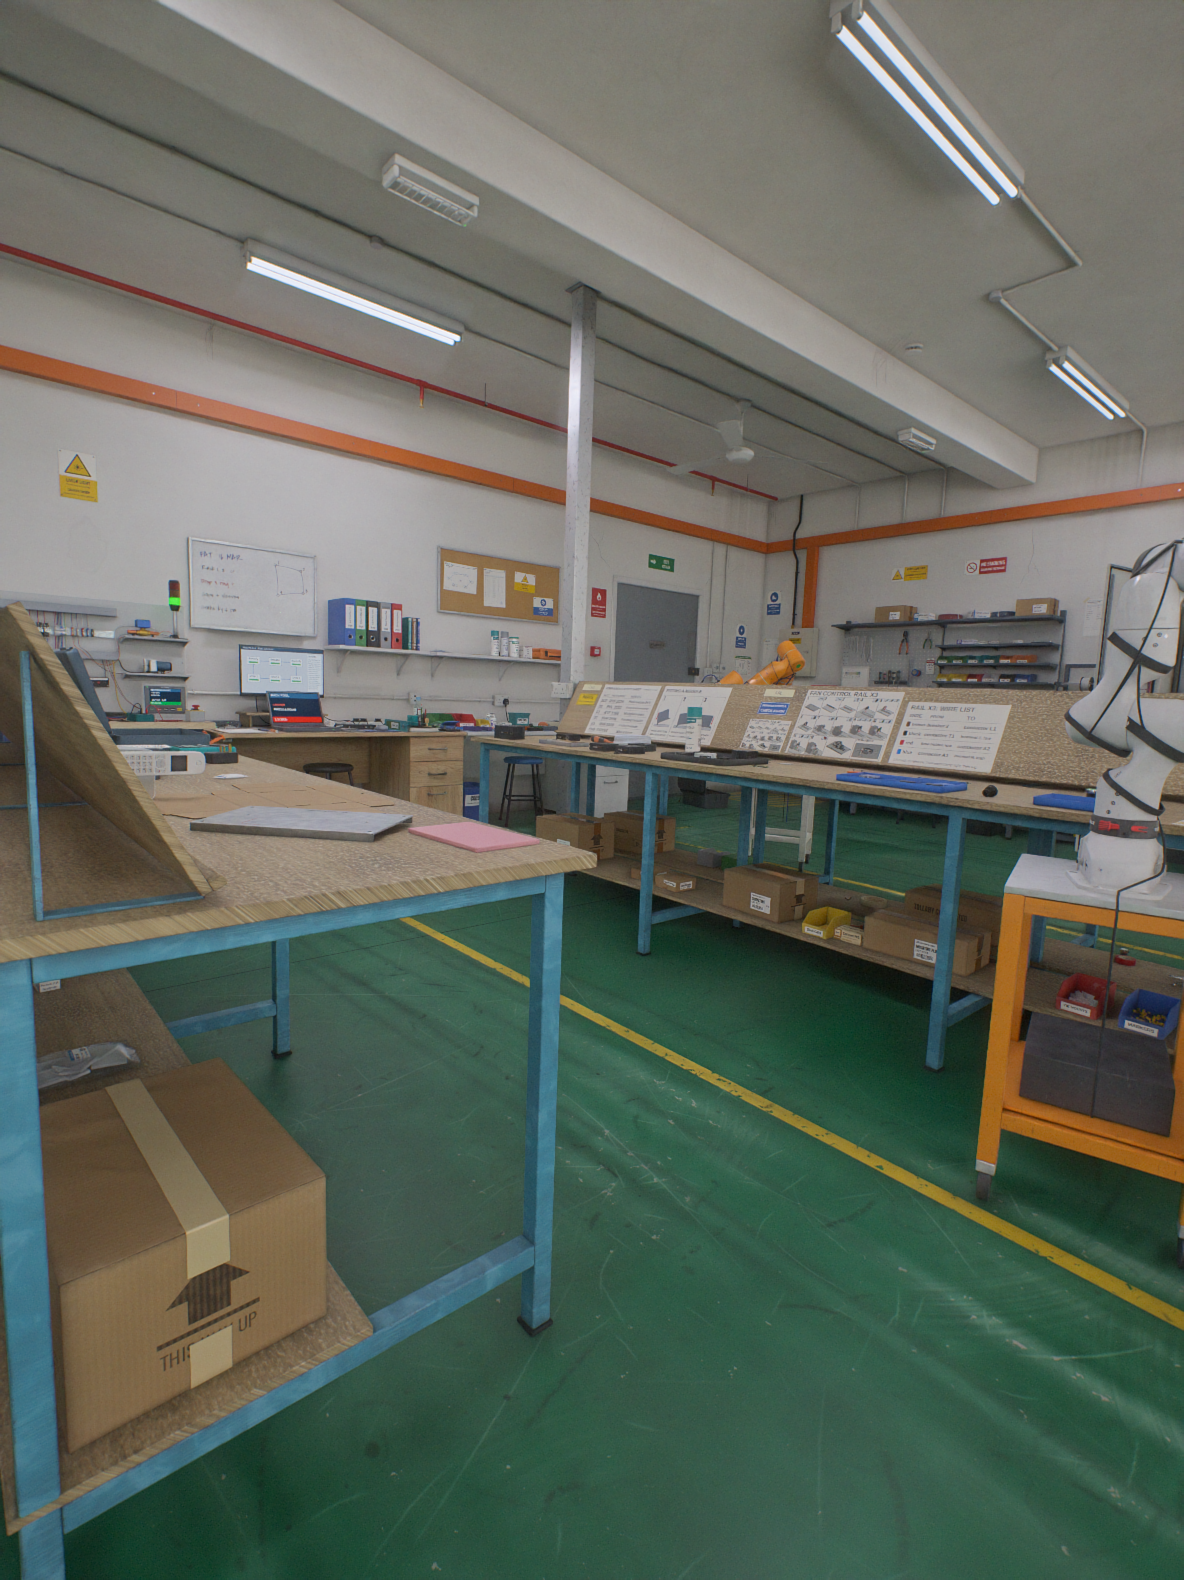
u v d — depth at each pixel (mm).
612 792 6344
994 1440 1105
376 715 5729
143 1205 966
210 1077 1282
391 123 2609
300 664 5114
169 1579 897
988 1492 1031
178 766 1528
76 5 2173
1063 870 1727
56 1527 820
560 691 4344
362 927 3321
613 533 7039
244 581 5007
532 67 2677
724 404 5691
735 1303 1337
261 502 5031
